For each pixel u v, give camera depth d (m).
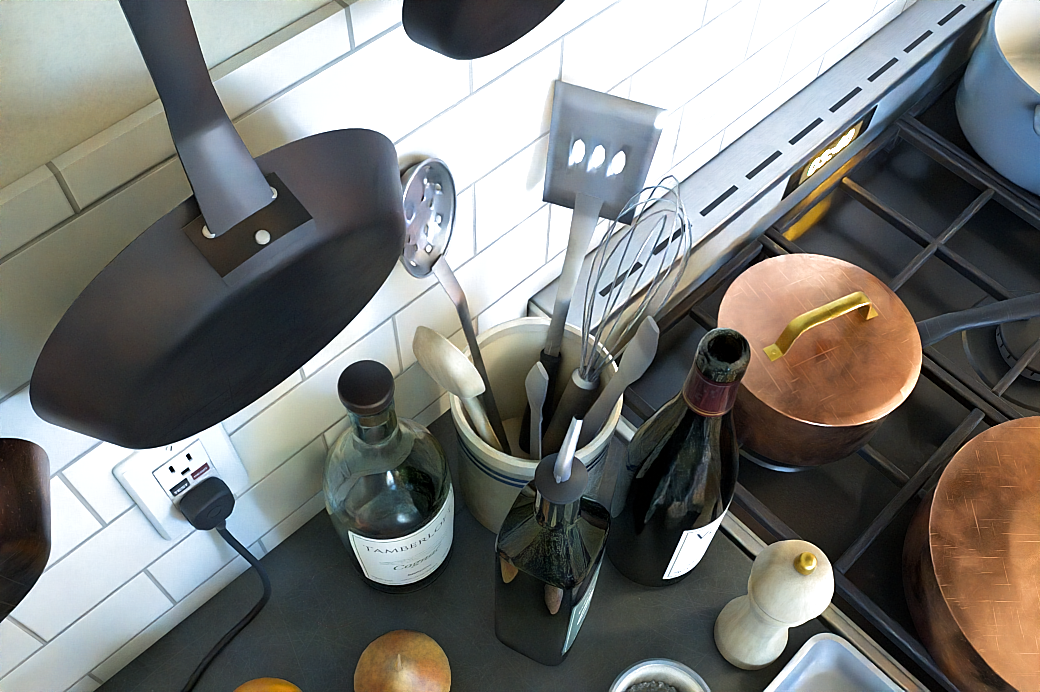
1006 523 0.718
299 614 0.767
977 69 0.990
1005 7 1.016
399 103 0.540
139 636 0.727
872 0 0.956
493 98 0.601
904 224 0.972
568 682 0.742
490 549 0.798
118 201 0.441
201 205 0.343
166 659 0.746
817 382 0.768
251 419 0.643
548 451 0.789
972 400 0.864
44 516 0.422
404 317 0.701
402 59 0.517
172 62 0.305
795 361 0.777
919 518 0.767
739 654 0.730
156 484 0.602
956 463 0.748
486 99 0.597
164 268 0.356
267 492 0.724
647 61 0.710
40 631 0.625
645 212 0.889
